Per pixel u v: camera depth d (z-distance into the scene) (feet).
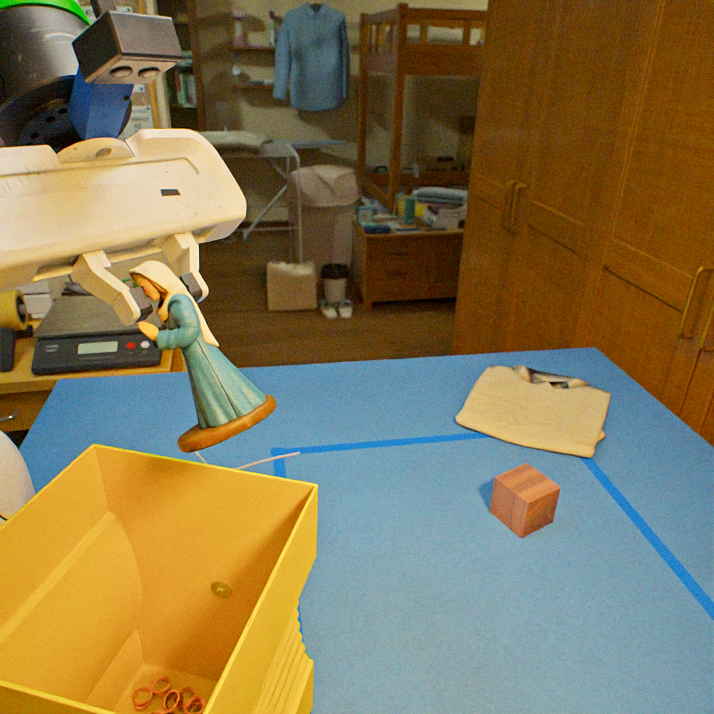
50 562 1.662
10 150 1.143
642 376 4.717
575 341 5.577
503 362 4.475
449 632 2.370
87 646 1.766
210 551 1.864
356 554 2.730
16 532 1.525
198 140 1.441
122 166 1.307
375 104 17.028
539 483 2.861
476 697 2.132
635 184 4.622
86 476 1.774
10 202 1.100
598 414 3.782
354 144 17.420
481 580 2.609
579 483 3.217
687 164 4.084
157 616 2.075
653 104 4.361
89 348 4.649
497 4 6.641
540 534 2.867
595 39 4.971
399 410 3.843
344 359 10.462
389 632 2.365
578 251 5.413
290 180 12.995
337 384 4.130
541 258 6.127
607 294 5.081
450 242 12.144
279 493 1.689
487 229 7.370
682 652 2.310
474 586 2.578
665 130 4.263
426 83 17.047
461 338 8.529
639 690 2.167
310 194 12.861
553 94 5.666
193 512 1.808
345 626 2.386
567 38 5.368
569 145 5.469
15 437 6.336
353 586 2.566
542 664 2.253
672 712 2.097
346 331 11.519
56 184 1.185
